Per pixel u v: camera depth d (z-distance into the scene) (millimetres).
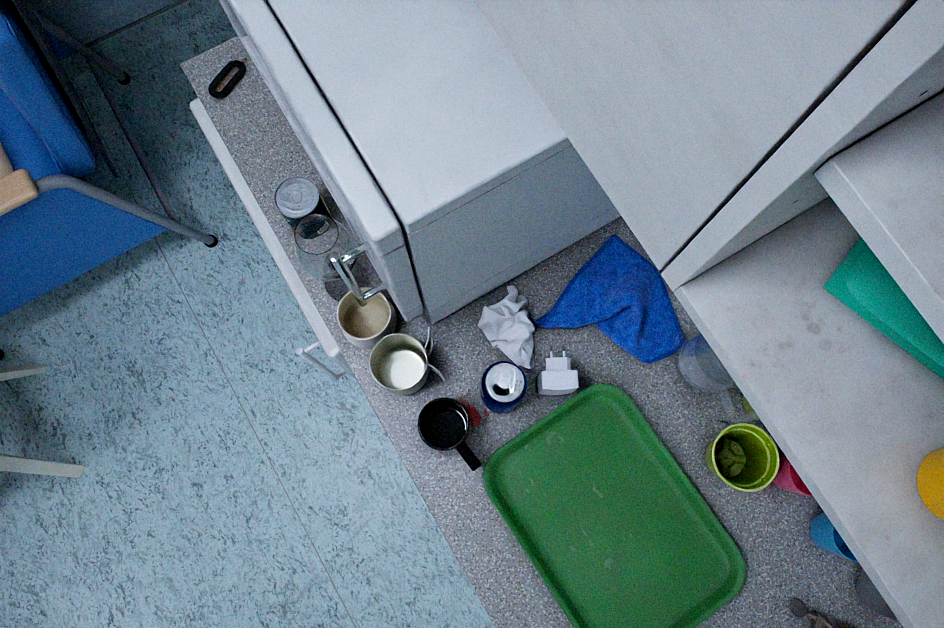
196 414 1954
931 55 245
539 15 514
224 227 2091
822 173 346
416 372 1080
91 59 2031
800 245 551
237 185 1222
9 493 1893
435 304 981
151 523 1880
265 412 1959
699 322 542
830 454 512
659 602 1002
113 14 2074
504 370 965
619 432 1060
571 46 493
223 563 1859
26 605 1824
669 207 486
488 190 691
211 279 2051
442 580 1858
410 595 1847
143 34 2195
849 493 505
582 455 1051
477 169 669
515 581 1009
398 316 1102
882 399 522
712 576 1012
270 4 716
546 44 529
